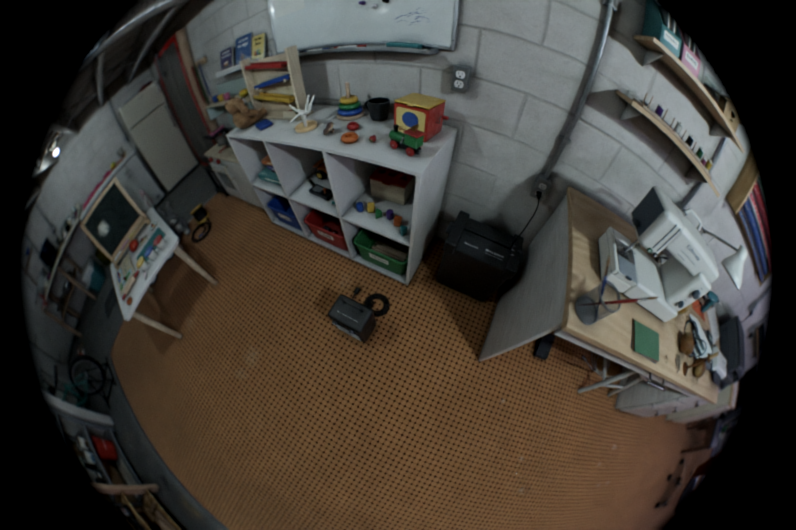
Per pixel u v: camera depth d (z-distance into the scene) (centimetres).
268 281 131.2
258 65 66.1
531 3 26.5
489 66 54.4
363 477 79.1
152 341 102.9
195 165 207.1
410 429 92.5
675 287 34.3
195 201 175.7
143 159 147.5
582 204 66.8
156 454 59.3
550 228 83.8
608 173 59.3
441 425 93.3
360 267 136.7
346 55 69.6
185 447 70.9
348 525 62.6
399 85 75.6
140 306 115.4
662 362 35.3
